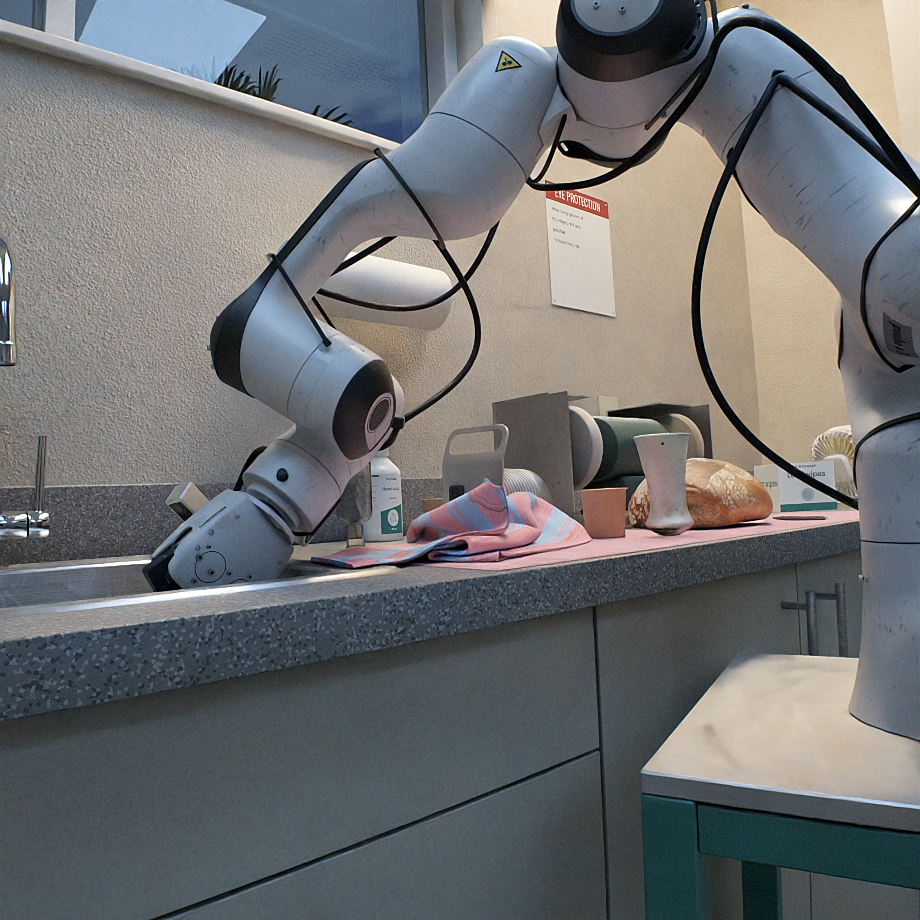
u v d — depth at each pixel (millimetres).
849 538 988
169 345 1025
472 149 619
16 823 374
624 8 537
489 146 621
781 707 598
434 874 547
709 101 596
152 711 425
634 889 700
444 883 553
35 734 384
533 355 1508
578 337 1606
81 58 957
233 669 419
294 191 1173
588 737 671
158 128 1034
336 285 1068
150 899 414
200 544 634
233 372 661
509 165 635
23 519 814
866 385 589
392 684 536
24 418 898
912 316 472
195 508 735
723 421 1980
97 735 404
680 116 579
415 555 658
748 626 871
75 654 365
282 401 651
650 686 737
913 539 520
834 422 1943
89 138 970
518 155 636
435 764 556
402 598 499
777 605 921
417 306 837
